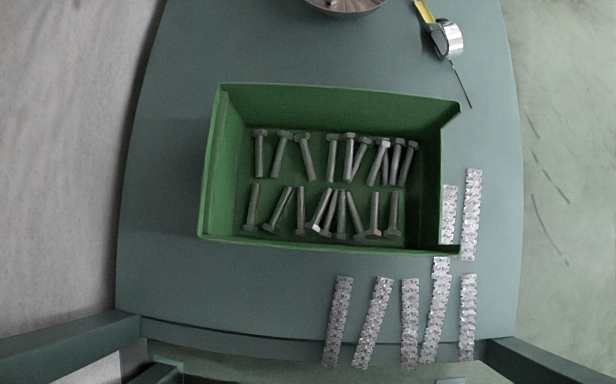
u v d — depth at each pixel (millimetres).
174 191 441
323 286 422
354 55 465
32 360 203
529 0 671
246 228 412
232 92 347
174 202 439
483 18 475
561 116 625
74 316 365
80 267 389
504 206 432
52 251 330
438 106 339
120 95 464
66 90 334
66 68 325
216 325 416
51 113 313
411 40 468
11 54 227
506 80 459
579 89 635
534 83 636
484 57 464
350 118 398
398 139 421
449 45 424
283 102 366
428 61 463
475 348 417
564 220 593
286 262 427
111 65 424
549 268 580
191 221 435
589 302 566
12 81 239
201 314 418
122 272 426
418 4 472
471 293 408
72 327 298
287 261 427
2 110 232
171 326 427
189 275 425
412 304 409
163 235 433
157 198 440
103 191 446
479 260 423
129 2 429
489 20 475
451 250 321
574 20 665
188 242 431
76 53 338
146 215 437
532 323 565
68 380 326
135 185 443
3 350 179
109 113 441
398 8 477
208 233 317
